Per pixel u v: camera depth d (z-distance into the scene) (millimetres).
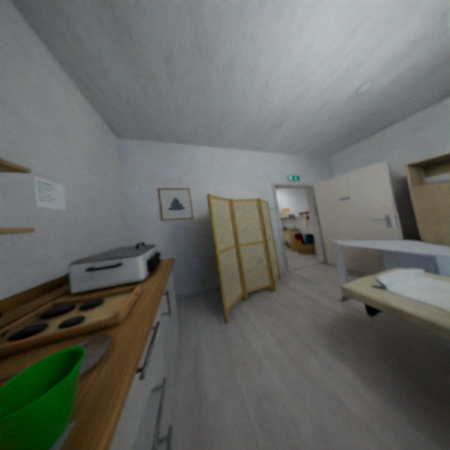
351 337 939
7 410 160
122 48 851
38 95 727
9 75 605
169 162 1806
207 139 1825
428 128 1606
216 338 1025
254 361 833
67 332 325
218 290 1768
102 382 225
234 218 1562
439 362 745
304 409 607
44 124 740
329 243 2325
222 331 1087
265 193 2213
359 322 1061
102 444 159
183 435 561
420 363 748
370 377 704
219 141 1891
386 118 1709
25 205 601
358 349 853
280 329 1058
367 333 959
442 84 1296
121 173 1626
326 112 1525
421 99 1455
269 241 1801
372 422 553
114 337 319
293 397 651
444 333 499
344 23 824
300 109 1451
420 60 1067
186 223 1794
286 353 866
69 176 861
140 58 908
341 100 1381
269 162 2299
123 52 871
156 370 463
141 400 334
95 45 828
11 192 558
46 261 658
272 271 1671
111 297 509
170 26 776
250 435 546
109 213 1263
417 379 679
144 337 313
